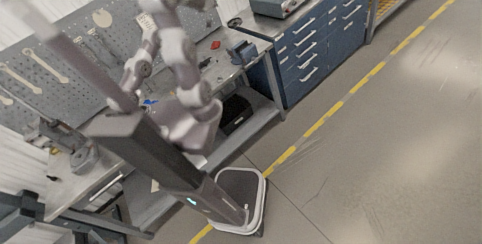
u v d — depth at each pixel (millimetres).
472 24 2104
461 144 1490
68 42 537
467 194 1316
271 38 1523
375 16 2161
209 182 973
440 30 2186
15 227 1231
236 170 1657
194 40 1802
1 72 1225
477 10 2193
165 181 914
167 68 1733
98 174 1201
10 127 1367
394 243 1277
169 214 1879
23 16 472
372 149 1657
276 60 1672
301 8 1628
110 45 1461
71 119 1542
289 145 1921
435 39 2134
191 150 787
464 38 2032
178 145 814
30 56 1260
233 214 1209
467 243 1188
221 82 1366
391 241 1286
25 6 472
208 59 1552
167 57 671
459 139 1513
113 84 647
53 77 1366
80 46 1345
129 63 920
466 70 1823
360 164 1616
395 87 1937
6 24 1192
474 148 1453
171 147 760
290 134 1991
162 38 646
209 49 1699
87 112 1581
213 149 1928
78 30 1326
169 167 764
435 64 1955
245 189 1533
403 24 2415
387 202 1412
